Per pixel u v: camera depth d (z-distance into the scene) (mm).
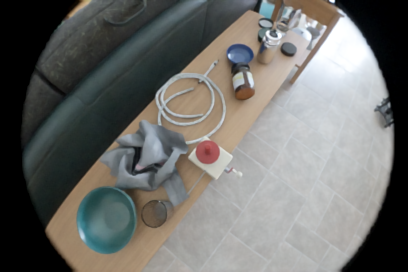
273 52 583
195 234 1010
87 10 359
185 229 1019
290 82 1344
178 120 570
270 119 1250
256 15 742
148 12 467
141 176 462
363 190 1077
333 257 942
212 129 560
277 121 1245
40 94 337
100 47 416
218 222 1032
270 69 638
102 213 464
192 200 490
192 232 1013
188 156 531
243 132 556
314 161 1150
